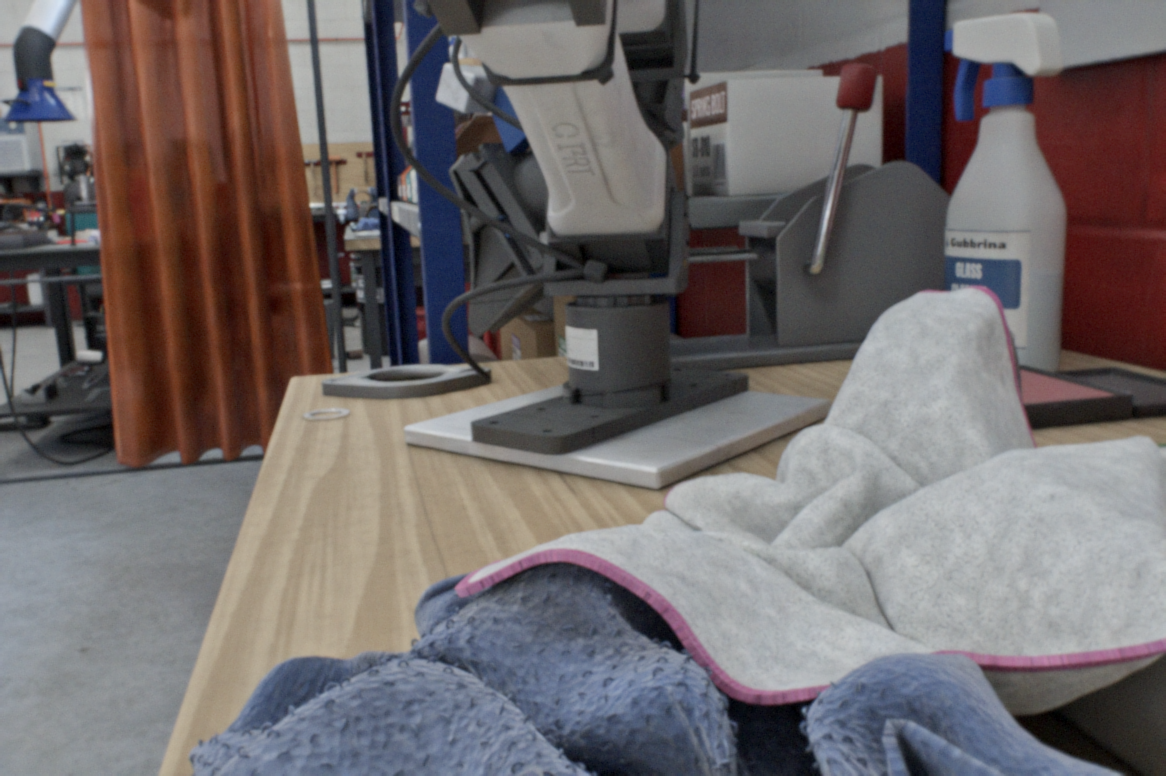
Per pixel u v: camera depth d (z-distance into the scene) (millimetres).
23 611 2783
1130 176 774
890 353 377
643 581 240
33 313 9545
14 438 4859
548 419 589
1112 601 239
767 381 778
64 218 9458
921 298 401
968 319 376
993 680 225
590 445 567
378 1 1737
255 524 494
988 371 374
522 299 723
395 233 1809
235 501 3701
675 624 236
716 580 266
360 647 355
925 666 198
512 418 596
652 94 663
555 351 2227
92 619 2709
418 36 889
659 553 261
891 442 366
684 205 622
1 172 8909
